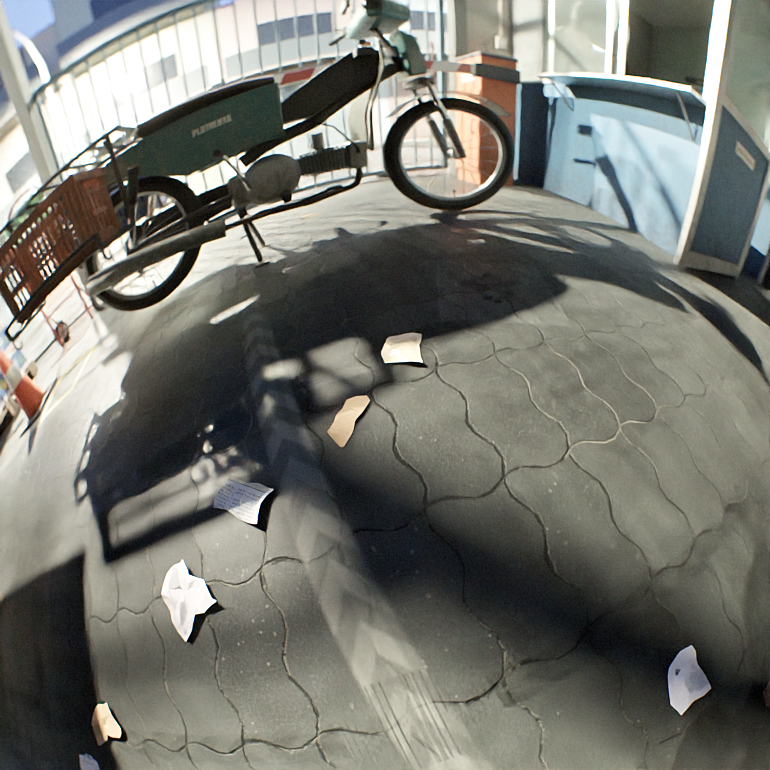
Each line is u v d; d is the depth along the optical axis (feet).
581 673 1.017
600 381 1.789
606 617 1.125
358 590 1.230
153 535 1.328
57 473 1.580
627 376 1.821
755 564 1.124
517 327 2.048
